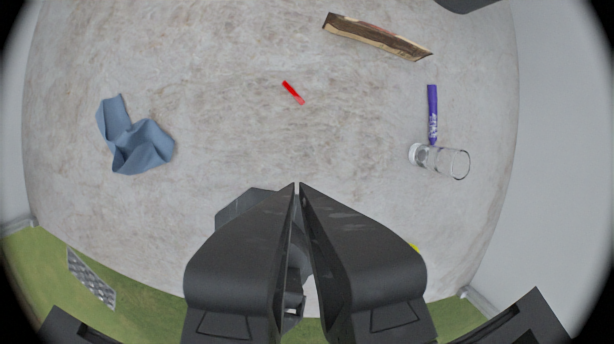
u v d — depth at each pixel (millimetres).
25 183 250
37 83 223
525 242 316
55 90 244
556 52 229
